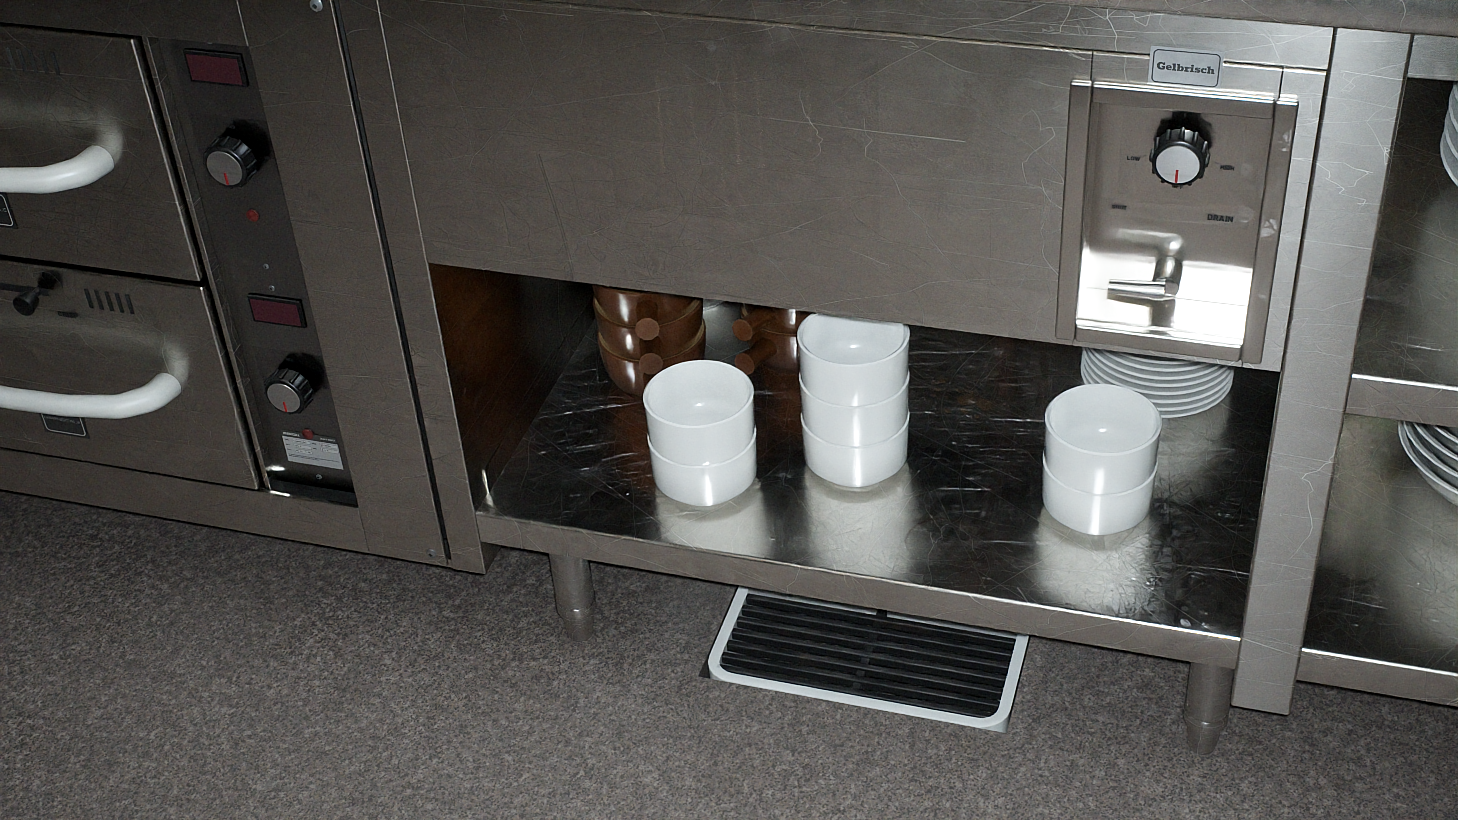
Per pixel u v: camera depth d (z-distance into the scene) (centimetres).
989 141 139.7
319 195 161.4
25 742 192.3
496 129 152.3
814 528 176.9
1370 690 161.8
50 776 188.5
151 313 176.1
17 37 160.2
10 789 187.5
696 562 176.5
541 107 149.7
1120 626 165.8
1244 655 163.0
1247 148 139.3
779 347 191.9
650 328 180.7
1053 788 180.2
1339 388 143.7
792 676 212.5
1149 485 170.9
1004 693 190.1
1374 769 179.8
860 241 148.6
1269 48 129.3
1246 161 139.9
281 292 172.6
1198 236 145.0
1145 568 170.1
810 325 177.3
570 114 149.3
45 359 184.4
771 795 181.4
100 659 201.2
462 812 181.9
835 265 150.7
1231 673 175.0
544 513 180.7
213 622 204.7
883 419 175.1
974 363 195.5
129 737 192.1
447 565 187.2
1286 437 147.9
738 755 185.6
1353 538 171.7
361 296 167.1
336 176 159.5
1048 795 179.5
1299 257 137.9
